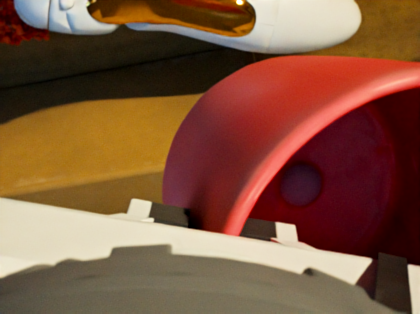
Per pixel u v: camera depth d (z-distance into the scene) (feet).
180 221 0.914
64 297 0.347
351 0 1.759
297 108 0.898
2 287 0.395
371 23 1.875
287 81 0.992
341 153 1.198
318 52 1.919
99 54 1.929
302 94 0.926
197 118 1.101
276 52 1.740
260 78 1.054
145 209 0.929
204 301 0.338
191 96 1.849
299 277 0.401
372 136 1.203
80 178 1.788
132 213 0.912
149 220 0.903
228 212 0.867
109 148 1.815
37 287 0.367
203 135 1.040
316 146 1.187
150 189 1.793
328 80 0.930
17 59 1.940
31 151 1.855
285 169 1.183
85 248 0.721
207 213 0.915
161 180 1.778
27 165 1.835
